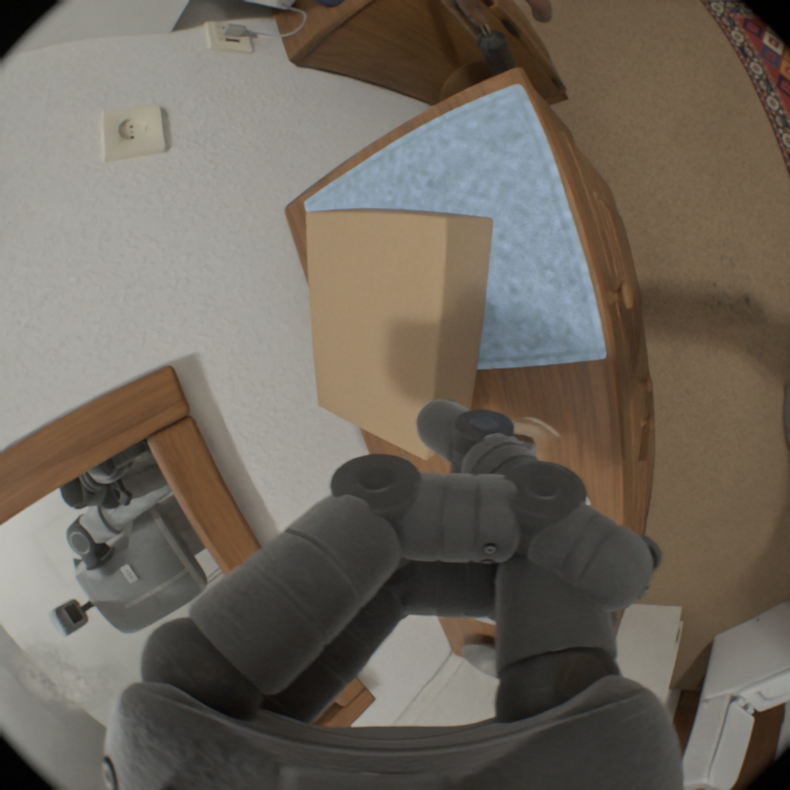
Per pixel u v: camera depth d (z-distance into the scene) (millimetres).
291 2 317
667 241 785
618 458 290
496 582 89
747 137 451
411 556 84
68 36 120
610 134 737
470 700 689
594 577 64
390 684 527
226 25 291
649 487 703
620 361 351
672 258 796
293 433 439
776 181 451
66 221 223
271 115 407
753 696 535
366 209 285
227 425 375
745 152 482
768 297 621
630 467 406
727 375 799
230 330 381
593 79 665
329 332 324
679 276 804
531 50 483
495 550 79
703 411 892
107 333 273
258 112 390
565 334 273
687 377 898
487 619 507
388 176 305
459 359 297
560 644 56
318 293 312
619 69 595
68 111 183
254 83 377
